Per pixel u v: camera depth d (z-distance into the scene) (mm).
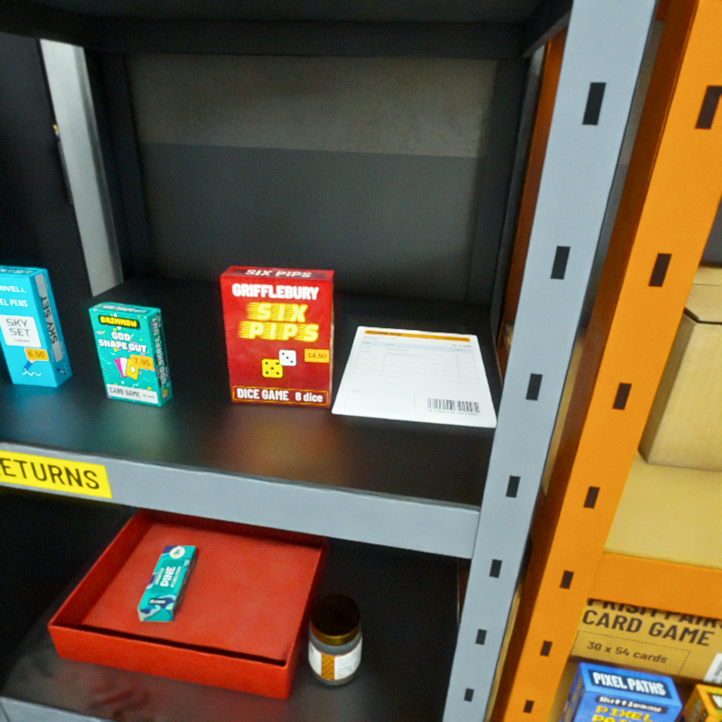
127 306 441
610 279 285
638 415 300
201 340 596
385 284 772
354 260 764
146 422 436
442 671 633
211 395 481
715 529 370
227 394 484
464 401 483
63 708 580
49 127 744
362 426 441
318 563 713
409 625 689
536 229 265
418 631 682
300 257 777
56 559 833
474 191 694
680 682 647
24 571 761
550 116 628
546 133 637
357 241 751
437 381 518
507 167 661
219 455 397
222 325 640
